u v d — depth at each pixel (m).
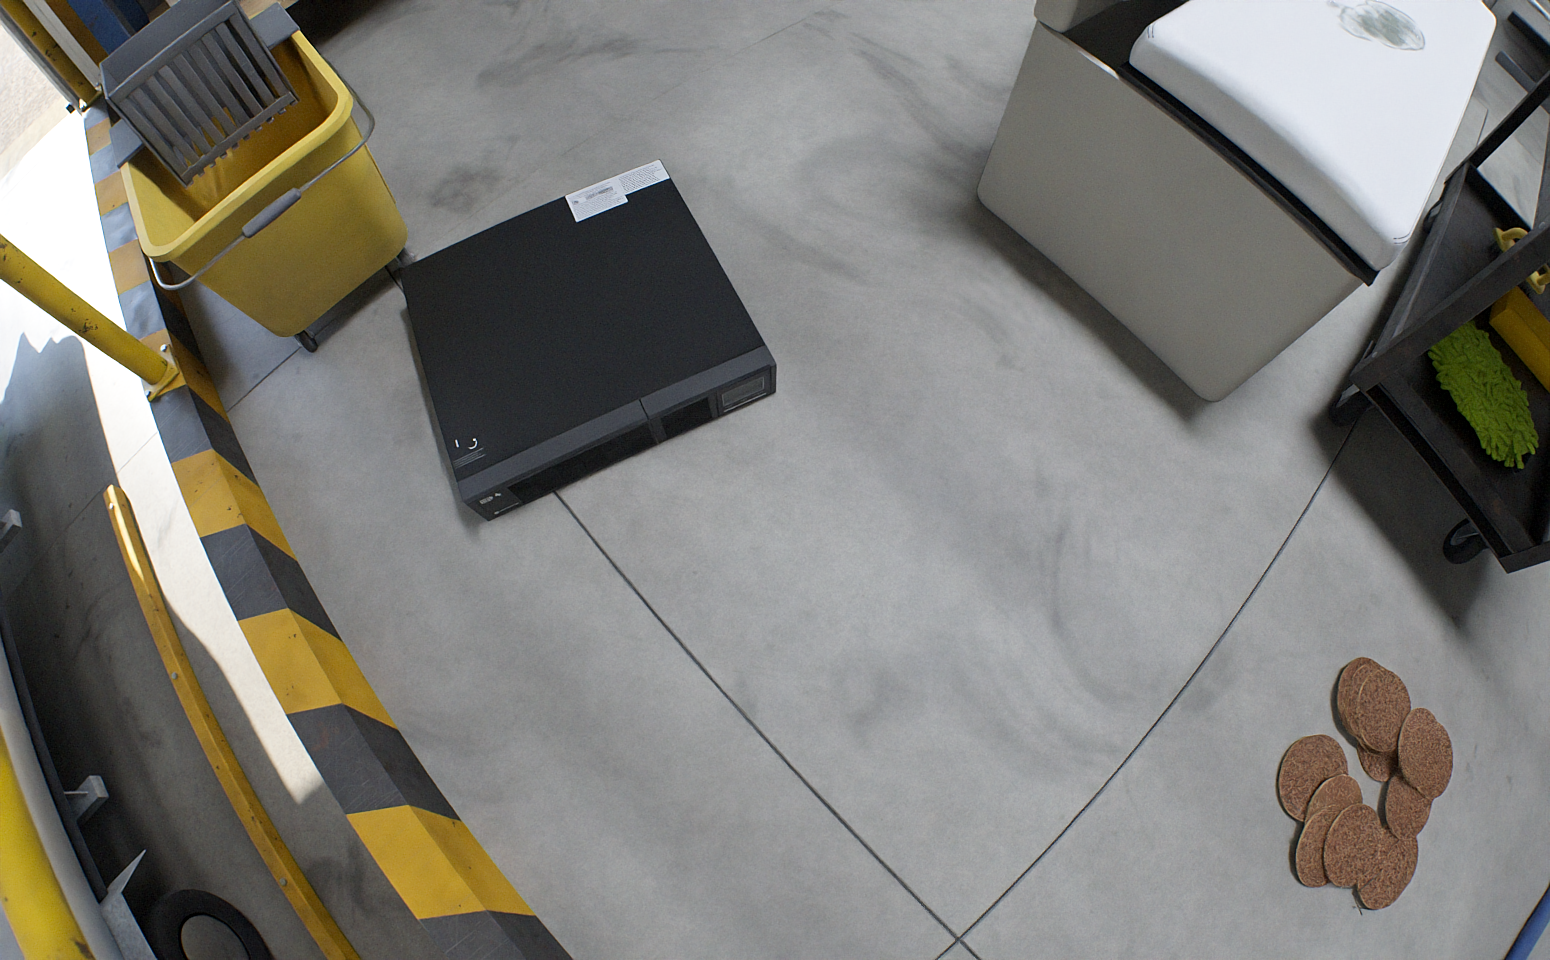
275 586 0.779
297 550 0.897
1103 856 0.768
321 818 1.777
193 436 0.850
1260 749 0.805
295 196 0.716
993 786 0.803
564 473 0.895
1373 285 1.075
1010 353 1.003
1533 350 0.809
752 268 1.049
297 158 0.707
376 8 1.334
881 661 0.857
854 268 1.051
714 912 0.753
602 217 0.980
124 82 0.628
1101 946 0.727
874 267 1.052
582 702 0.837
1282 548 0.904
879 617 0.875
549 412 0.874
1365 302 1.060
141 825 1.715
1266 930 0.717
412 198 1.111
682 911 0.752
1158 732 0.819
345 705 0.737
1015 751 0.817
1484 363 0.784
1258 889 0.739
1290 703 0.825
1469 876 0.708
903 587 0.888
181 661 1.879
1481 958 0.653
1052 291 1.042
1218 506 0.924
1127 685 0.841
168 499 2.117
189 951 1.323
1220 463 0.947
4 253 0.546
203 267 0.685
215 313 1.039
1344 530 0.910
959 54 1.236
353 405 0.974
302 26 1.332
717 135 1.147
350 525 0.911
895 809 0.795
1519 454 0.746
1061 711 0.832
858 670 0.853
